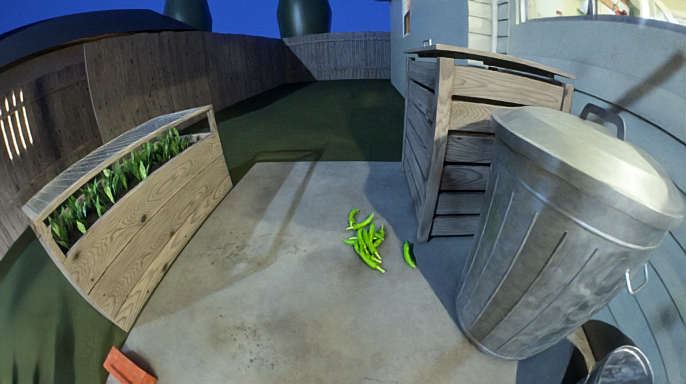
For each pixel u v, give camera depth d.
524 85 0.573
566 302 0.266
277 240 0.984
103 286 0.444
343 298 0.731
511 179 0.352
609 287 0.201
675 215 0.084
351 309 0.692
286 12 8.560
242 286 0.764
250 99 5.316
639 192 0.136
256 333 0.605
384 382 0.475
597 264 0.207
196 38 3.230
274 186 1.391
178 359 0.471
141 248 0.667
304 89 5.974
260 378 0.476
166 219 0.830
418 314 0.657
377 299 0.721
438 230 0.913
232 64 4.661
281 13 8.720
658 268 0.183
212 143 1.179
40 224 0.227
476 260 0.511
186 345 0.523
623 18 0.208
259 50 5.887
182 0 6.610
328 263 0.869
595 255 0.207
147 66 2.292
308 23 8.913
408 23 3.011
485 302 0.458
